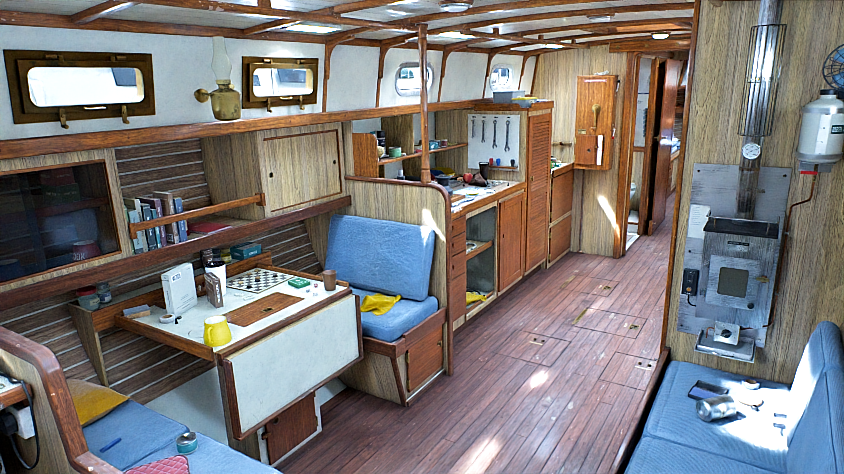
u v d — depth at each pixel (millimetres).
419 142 4303
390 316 2836
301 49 2690
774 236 1978
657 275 4743
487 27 3118
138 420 1996
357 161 3216
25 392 1335
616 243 5165
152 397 2475
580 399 2949
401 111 3508
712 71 2147
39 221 2284
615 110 4891
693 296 2376
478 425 2749
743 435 1911
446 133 4524
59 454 1380
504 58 4601
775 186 2117
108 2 1673
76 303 2370
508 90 4565
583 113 4937
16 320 2182
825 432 1337
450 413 2855
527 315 4009
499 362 3354
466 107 4225
